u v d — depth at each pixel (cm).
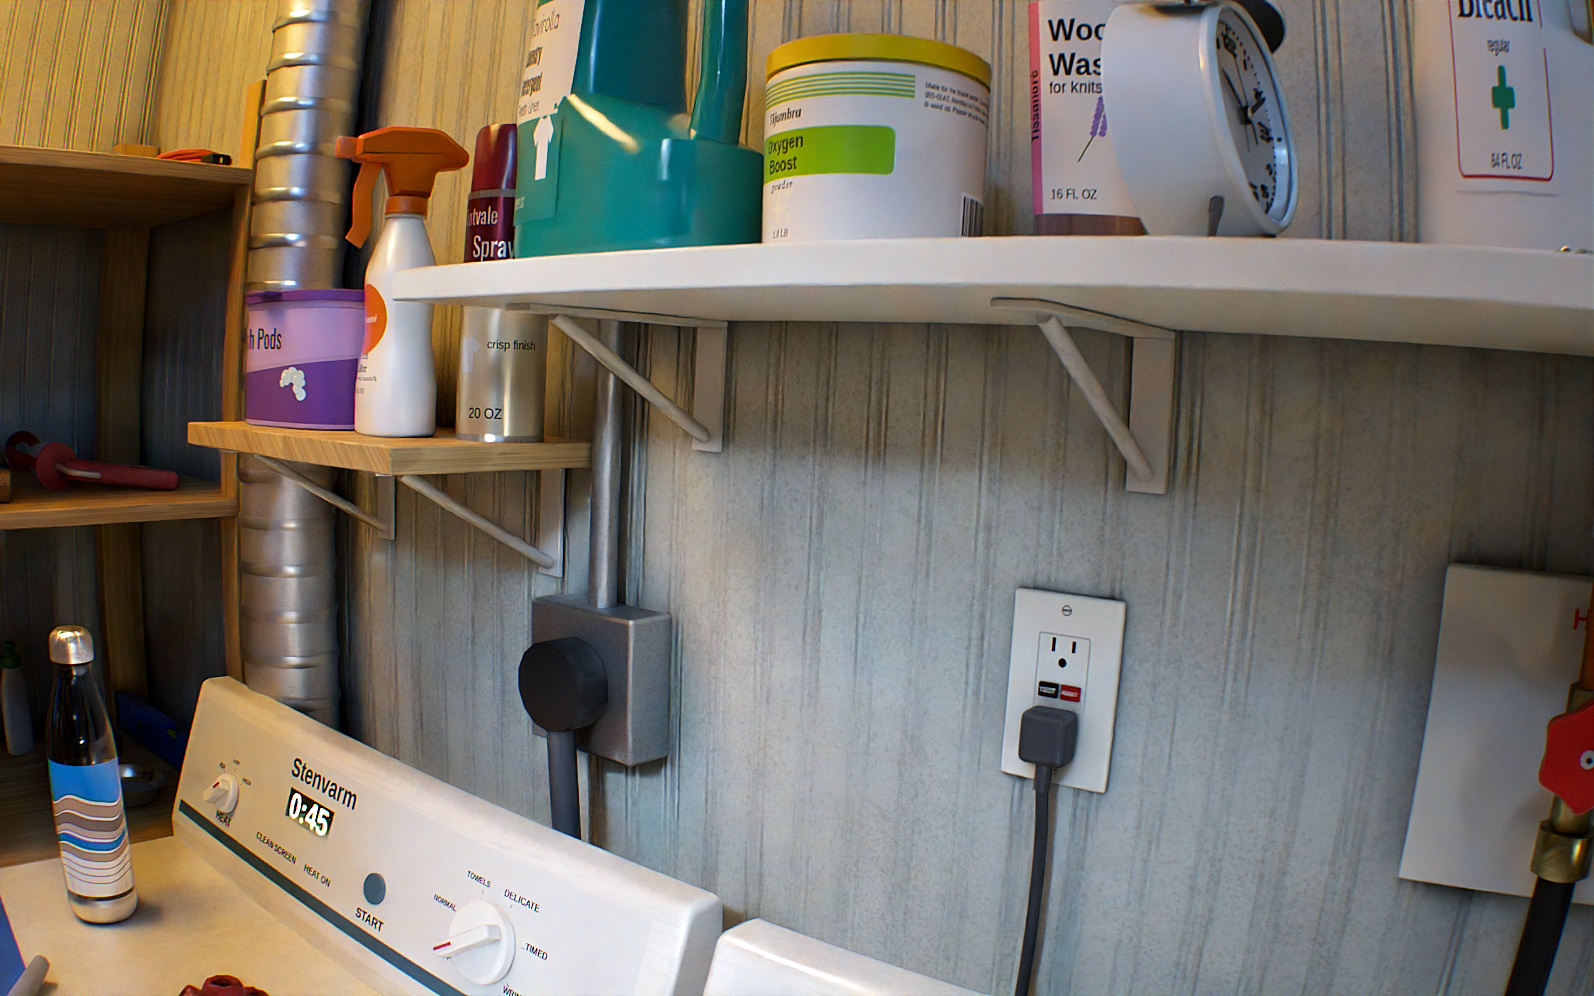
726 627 83.4
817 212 55.4
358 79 106.8
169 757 132.4
